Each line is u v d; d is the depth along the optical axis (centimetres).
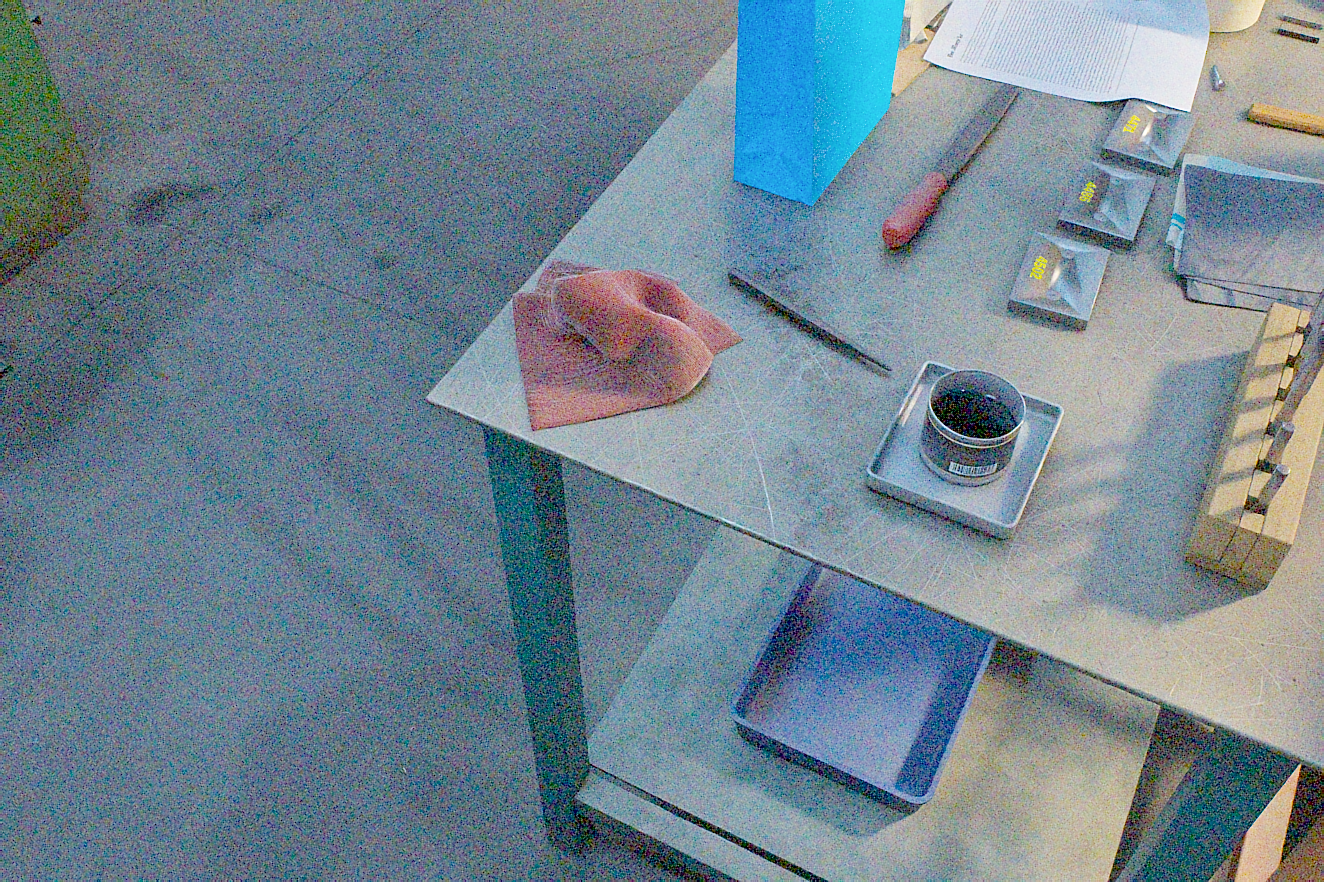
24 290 250.7
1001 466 101.4
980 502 101.1
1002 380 102.1
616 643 198.3
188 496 217.4
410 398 231.7
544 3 316.8
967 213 124.3
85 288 250.9
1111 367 110.9
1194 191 123.0
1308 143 131.2
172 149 279.5
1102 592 95.9
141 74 298.0
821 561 98.0
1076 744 167.1
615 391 109.0
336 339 241.5
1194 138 131.8
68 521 214.1
